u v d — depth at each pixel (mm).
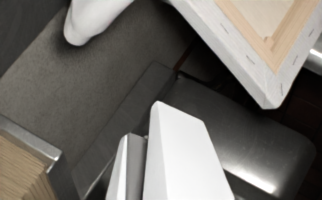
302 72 2047
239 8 430
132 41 941
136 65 1013
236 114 1007
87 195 926
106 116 996
